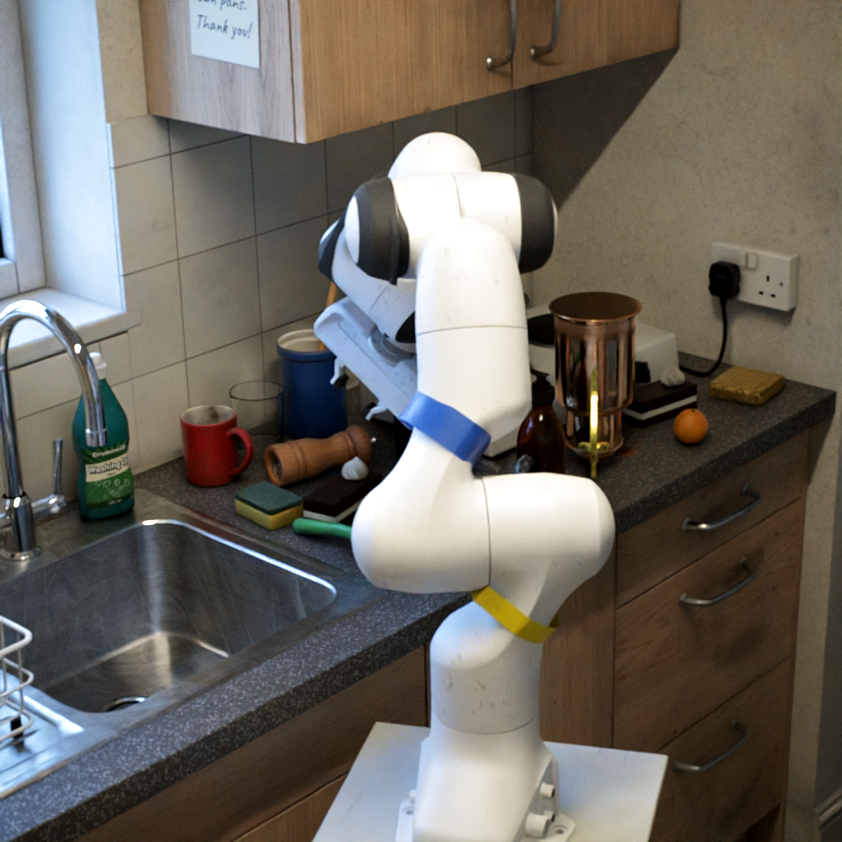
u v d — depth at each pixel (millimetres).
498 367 1730
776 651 2970
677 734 2787
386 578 1730
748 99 2782
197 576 2428
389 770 1990
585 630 2519
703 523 2643
